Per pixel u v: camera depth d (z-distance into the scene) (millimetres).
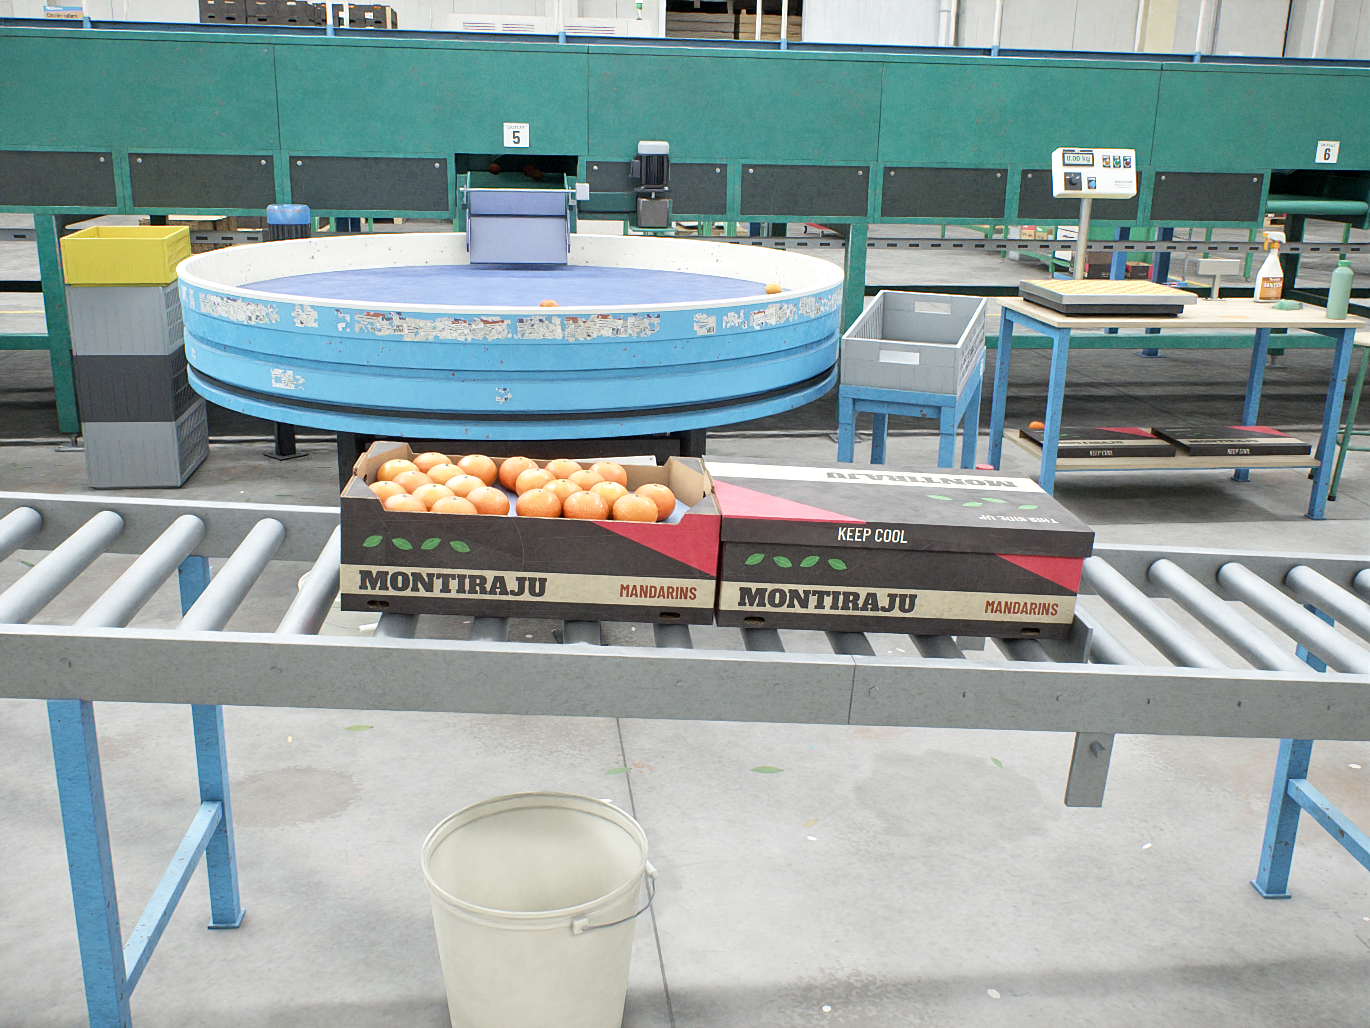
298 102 5098
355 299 4150
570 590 1740
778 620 1773
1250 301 5069
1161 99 5552
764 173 5424
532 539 1714
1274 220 19440
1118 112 5544
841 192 5490
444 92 5160
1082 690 1693
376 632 1686
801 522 1727
